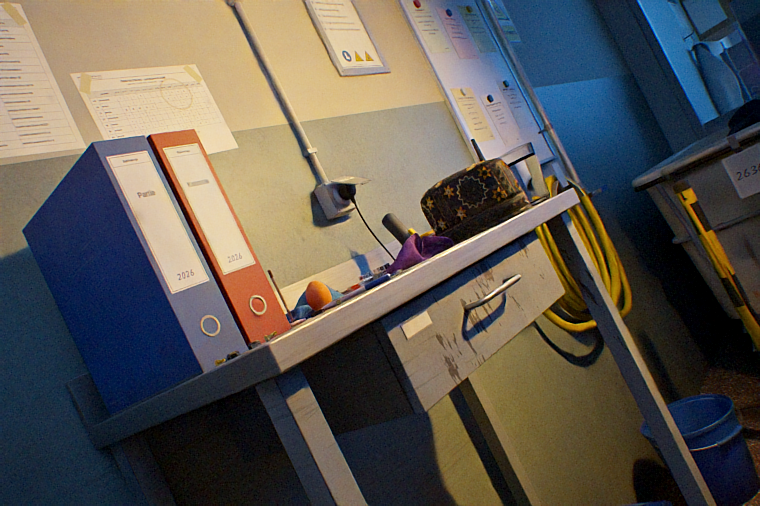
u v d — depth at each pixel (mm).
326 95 1683
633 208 2996
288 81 1597
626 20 3799
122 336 860
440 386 837
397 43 2040
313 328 689
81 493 931
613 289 2114
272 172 1441
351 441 1314
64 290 928
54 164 1088
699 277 3303
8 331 943
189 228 826
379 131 1791
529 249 1143
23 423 912
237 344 812
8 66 1094
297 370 691
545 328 2026
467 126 2135
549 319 1954
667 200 2429
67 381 957
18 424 907
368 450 1337
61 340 990
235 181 1355
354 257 1527
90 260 857
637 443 2170
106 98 1207
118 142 799
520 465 1571
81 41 1216
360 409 871
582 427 1962
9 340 939
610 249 2173
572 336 2130
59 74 1158
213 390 721
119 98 1227
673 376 2594
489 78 2393
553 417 1870
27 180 1045
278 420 682
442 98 2112
